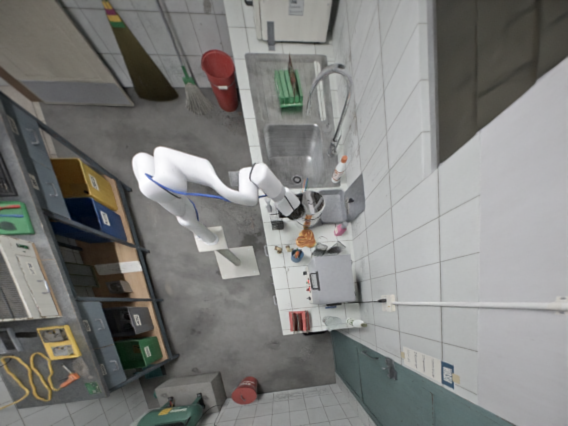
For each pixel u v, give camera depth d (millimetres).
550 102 278
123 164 1549
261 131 893
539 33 294
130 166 1557
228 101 1479
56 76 1266
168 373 1865
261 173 502
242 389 1655
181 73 1419
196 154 1593
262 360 1947
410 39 481
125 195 1586
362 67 690
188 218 791
